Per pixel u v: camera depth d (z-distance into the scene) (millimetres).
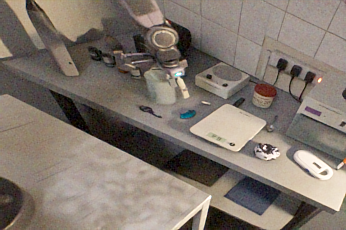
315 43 911
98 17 945
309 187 780
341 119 774
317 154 893
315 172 813
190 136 784
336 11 821
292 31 910
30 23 798
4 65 805
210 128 807
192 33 1069
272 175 771
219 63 1012
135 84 868
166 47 529
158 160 1314
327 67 964
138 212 569
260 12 905
